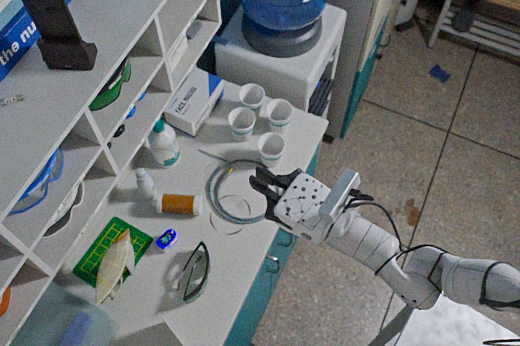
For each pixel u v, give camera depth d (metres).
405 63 2.844
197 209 1.396
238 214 1.439
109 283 1.194
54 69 0.932
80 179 0.978
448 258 0.844
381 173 2.527
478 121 2.676
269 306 2.221
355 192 0.841
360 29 1.884
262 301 1.885
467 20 2.723
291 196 0.946
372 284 2.273
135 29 0.979
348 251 0.912
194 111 1.505
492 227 2.406
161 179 1.485
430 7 3.039
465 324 1.295
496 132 2.647
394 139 2.618
